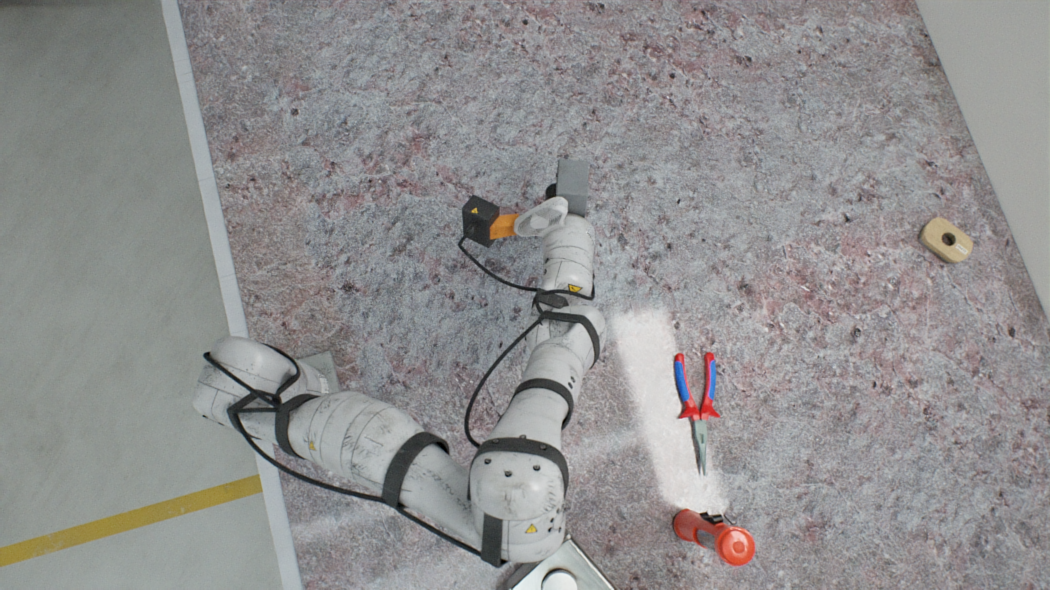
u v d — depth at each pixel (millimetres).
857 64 1375
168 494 2063
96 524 2046
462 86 1360
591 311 986
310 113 1348
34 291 2166
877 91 1365
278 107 1350
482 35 1380
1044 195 1222
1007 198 1304
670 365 1268
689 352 1272
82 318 2152
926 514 1226
